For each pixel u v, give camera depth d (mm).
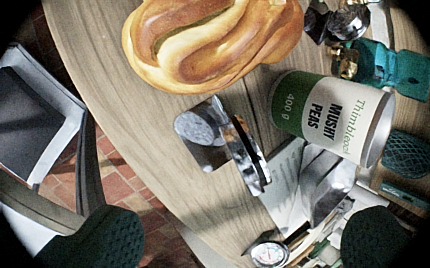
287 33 121
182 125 158
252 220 279
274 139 226
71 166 899
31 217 121
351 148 132
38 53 599
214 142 181
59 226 149
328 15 196
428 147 266
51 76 594
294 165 257
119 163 1051
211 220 229
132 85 128
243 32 107
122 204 1154
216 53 111
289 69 196
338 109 136
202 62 107
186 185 187
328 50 212
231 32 101
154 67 103
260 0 102
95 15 93
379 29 282
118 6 98
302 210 337
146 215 1286
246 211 259
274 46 123
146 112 141
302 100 163
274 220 304
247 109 188
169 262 1662
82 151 392
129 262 54
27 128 521
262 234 317
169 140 160
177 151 167
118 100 127
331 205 334
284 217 319
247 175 128
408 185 381
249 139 121
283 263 283
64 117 667
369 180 549
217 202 220
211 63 112
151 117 145
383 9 236
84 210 231
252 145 120
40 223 127
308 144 246
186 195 192
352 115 127
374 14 265
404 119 335
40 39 574
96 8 91
